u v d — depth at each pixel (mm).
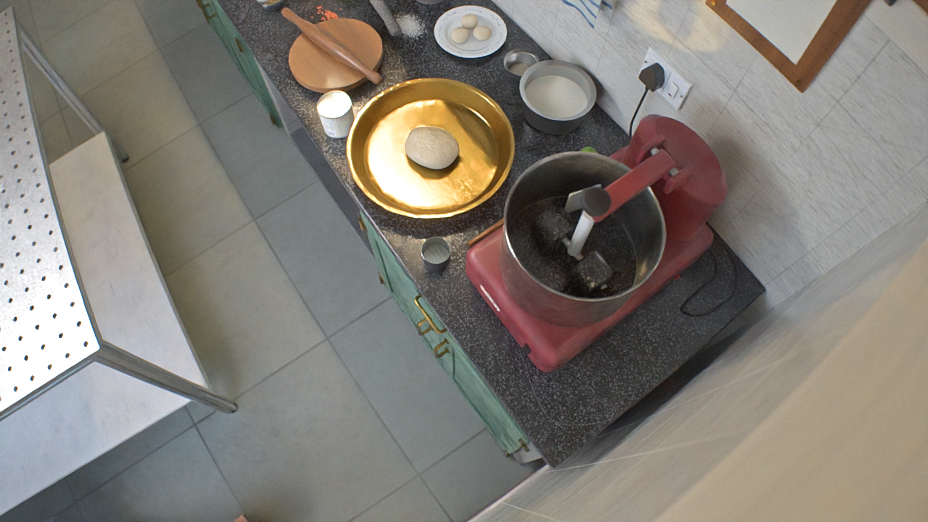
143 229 1964
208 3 1981
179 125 2359
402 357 1991
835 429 315
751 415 515
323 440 1877
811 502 253
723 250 1221
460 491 1820
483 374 1117
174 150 2310
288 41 1436
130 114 2386
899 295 450
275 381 1950
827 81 780
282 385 1946
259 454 1852
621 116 1316
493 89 1376
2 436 1613
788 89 857
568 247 1004
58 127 2366
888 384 305
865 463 242
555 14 1299
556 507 870
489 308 1167
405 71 1395
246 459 1844
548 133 1321
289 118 2148
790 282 1106
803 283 1072
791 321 828
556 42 1365
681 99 1090
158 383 1386
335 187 2129
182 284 2081
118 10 2651
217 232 2165
